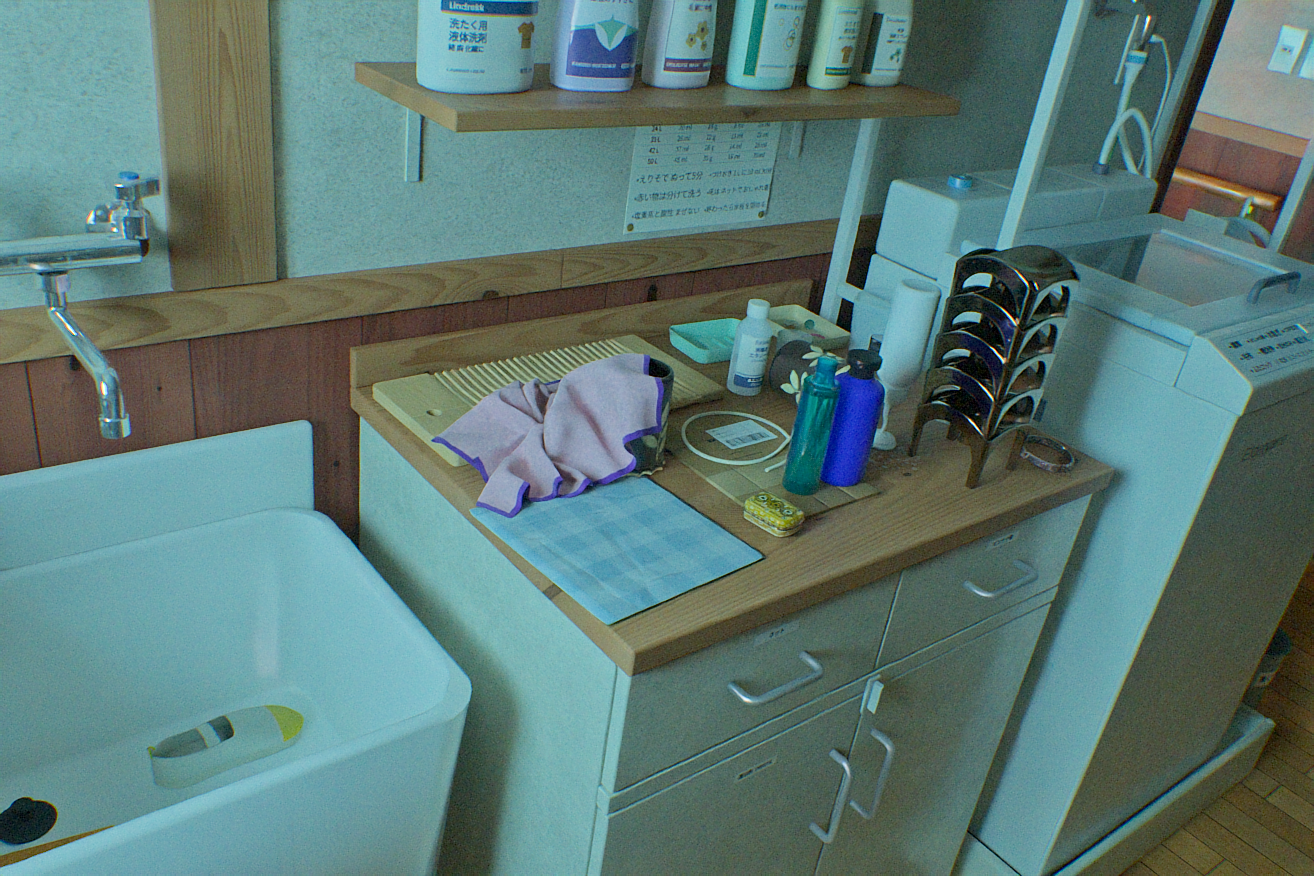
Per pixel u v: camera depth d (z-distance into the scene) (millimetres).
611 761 1039
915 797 1520
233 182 1130
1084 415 1499
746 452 1297
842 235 1684
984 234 1665
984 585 1347
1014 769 1717
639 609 1002
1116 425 1465
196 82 1065
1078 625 1573
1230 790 2173
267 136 1130
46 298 1023
